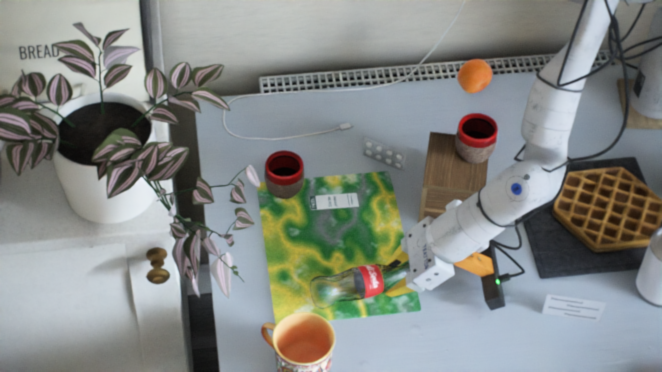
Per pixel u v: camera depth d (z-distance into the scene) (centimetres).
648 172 212.1
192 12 221.1
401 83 225.0
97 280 182.4
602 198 204.9
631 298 194.0
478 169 197.6
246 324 188.5
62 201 177.1
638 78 216.2
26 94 185.9
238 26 225.3
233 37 227.1
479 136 200.6
